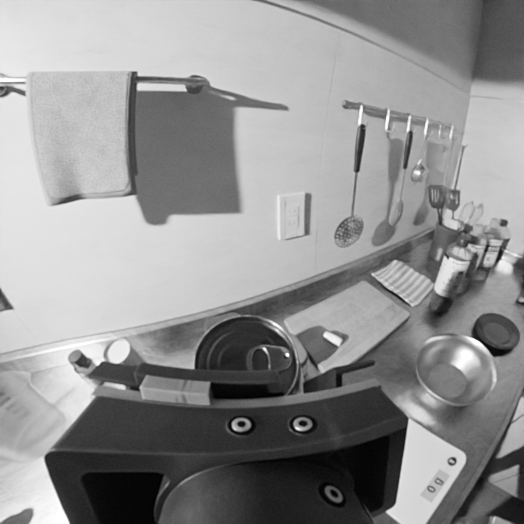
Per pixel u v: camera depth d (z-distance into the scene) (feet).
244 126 1.269
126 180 0.640
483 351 1.379
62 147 0.359
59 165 0.354
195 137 1.052
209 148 1.135
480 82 3.333
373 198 2.408
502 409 1.002
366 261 2.512
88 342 0.466
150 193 0.900
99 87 0.451
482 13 3.105
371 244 2.614
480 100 3.363
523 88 2.882
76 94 0.368
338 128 1.830
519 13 2.695
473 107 3.459
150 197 0.903
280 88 1.371
